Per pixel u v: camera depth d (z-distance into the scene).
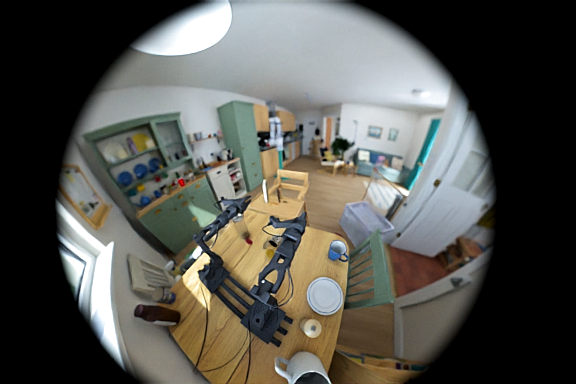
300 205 0.922
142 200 0.890
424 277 0.724
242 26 0.352
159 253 1.139
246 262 0.555
